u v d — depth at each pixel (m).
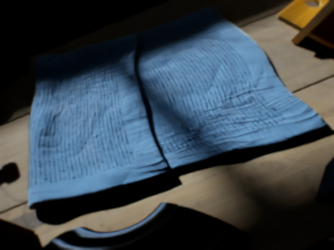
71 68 0.439
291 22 0.344
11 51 0.074
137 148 0.314
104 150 0.326
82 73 0.423
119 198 0.296
